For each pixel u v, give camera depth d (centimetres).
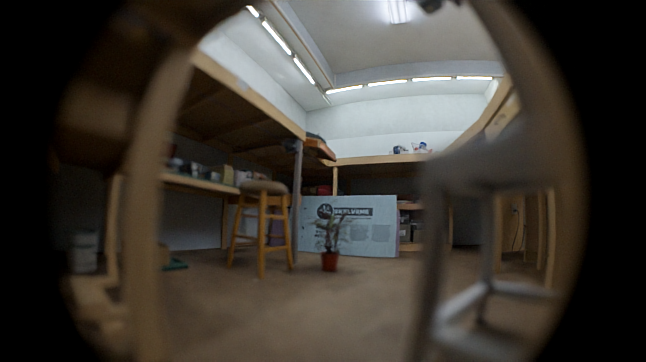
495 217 46.3
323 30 167.9
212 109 115.9
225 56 171.2
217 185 118.2
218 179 125.8
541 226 74.6
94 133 32.6
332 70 235.3
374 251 178.6
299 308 67.0
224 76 79.9
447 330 25.9
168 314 44.9
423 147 195.6
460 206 225.8
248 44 184.3
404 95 273.4
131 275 24.5
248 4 25.1
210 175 120.5
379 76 215.9
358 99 301.4
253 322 52.7
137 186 27.3
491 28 27.5
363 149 293.1
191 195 149.2
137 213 27.2
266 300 71.9
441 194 31.2
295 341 44.6
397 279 103.4
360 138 297.3
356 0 126.6
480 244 205.9
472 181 39.1
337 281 103.5
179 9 25.3
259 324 52.0
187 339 36.0
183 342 34.3
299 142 153.1
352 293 84.4
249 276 102.1
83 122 17.5
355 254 184.0
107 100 21.0
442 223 30.7
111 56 20.3
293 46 192.7
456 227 224.7
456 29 131.7
